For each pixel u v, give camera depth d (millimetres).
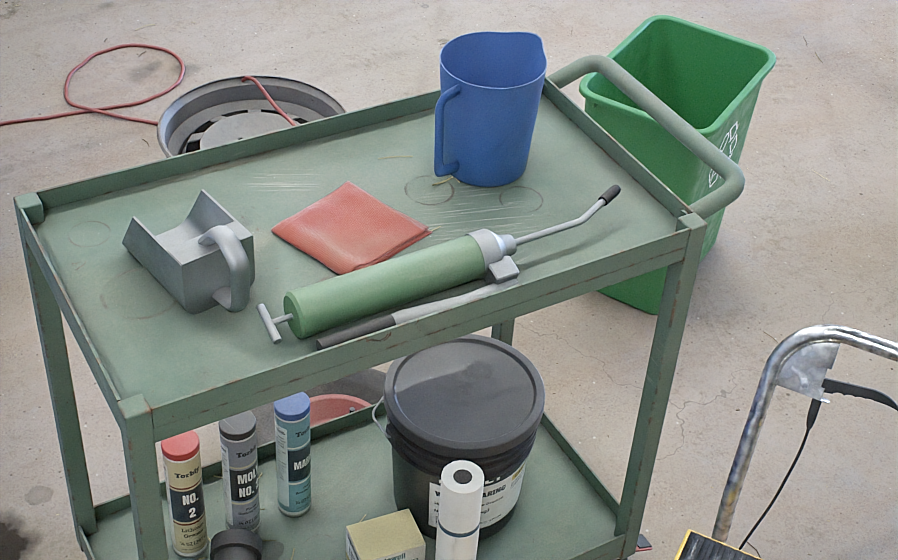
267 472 2257
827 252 3133
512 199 1845
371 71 3631
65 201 1777
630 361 2810
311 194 1828
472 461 2020
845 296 3014
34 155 3247
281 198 1817
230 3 3869
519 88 1751
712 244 3103
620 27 3892
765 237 3163
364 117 1951
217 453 2549
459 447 1993
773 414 2715
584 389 2738
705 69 2934
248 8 3853
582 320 2900
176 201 1798
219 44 3692
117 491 2466
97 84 3503
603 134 1936
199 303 1621
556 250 1764
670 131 1930
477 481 1940
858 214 3254
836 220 3230
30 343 2750
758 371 2809
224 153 1862
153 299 1645
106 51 3621
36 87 3475
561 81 2044
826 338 1612
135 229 1642
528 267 1734
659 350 1917
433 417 2044
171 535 2146
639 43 2887
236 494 2086
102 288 1656
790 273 3065
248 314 1634
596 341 2851
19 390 2647
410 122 1977
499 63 1880
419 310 1629
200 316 1627
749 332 2902
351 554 2088
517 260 1744
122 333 1596
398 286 1623
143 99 3446
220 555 2043
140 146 3302
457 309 1624
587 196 1860
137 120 3376
